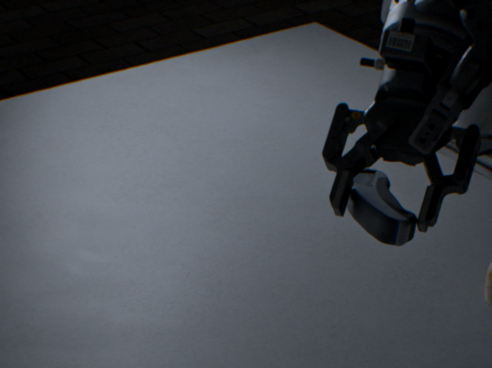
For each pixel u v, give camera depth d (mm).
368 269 1470
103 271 1472
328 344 1341
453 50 1210
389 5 1333
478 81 1066
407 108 1207
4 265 1486
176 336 1357
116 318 1388
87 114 1847
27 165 1708
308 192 1634
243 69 1986
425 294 1423
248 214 1585
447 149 1711
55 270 1475
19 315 1395
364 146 1195
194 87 1928
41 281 1455
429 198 1169
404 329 1364
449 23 1192
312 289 1434
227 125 1810
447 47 1207
